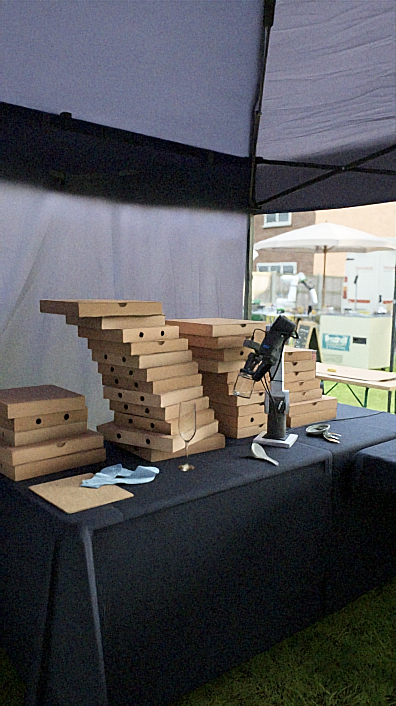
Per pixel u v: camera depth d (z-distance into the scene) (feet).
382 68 6.354
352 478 6.745
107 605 4.977
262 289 49.416
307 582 6.685
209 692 6.189
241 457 6.530
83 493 5.299
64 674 4.522
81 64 6.246
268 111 7.916
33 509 5.038
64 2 5.427
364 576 7.401
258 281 48.994
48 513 4.881
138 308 6.419
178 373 6.689
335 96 7.048
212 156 8.408
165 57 6.475
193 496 5.425
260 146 8.846
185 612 5.544
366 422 8.314
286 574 6.460
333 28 6.136
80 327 6.790
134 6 5.684
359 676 6.481
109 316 6.284
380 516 7.577
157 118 7.488
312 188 8.535
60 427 6.098
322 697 6.140
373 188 7.758
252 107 7.982
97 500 5.134
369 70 6.453
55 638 4.592
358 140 7.699
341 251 37.530
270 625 6.374
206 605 5.717
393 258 45.377
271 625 6.383
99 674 4.452
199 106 7.515
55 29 5.699
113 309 6.227
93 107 6.980
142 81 6.758
